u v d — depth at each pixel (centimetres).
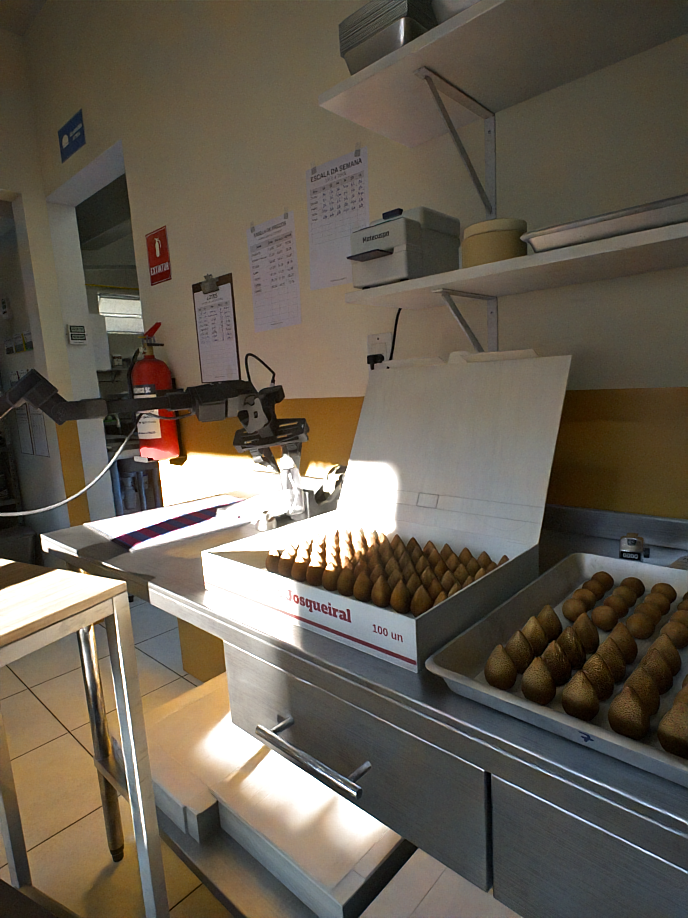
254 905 92.6
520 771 45.1
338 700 60.8
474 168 106.8
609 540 96.1
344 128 126.9
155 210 187.9
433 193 113.8
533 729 46.8
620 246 70.1
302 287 144.7
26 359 301.9
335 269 135.3
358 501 101.4
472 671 55.6
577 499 103.2
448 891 87.1
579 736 43.6
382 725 56.5
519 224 82.9
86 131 212.8
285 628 68.9
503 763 46.1
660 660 49.5
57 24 215.2
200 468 194.5
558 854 44.5
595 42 81.6
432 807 53.5
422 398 98.3
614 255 73.8
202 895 126.9
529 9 73.3
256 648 69.6
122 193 435.6
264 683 70.7
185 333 187.2
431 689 53.6
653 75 84.5
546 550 92.7
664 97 84.0
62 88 221.0
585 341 97.7
